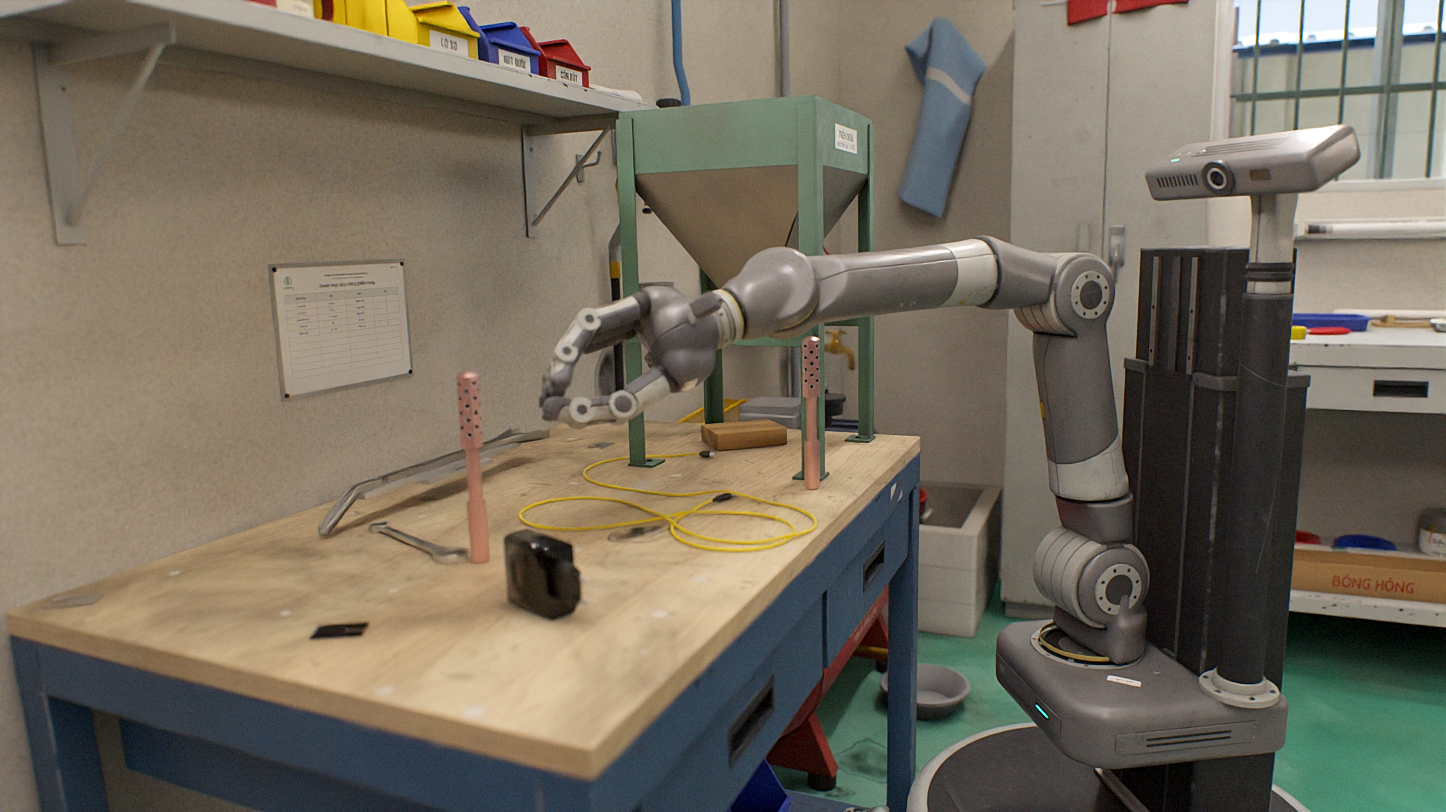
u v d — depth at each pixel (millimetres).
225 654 708
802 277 1015
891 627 1459
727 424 1427
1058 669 1226
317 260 1122
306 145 1099
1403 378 2095
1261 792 1237
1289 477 1164
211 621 773
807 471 1137
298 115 1086
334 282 1146
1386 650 2431
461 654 701
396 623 762
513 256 1480
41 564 843
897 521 1337
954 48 2804
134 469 922
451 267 1346
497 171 1433
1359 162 7257
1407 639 2491
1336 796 1808
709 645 723
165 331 946
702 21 2073
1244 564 1105
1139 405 1315
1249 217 2636
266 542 984
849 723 2154
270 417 1070
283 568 901
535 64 1207
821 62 2854
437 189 1311
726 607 780
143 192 917
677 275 2016
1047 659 1256
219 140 992
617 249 1719
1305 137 956
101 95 874
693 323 936
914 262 1072
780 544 934
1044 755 1517
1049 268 1136
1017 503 2633
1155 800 1311
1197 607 1199
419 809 719
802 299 1008
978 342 2997
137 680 740
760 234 1214
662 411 1979
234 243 1016
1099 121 2390
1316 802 1792
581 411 912
